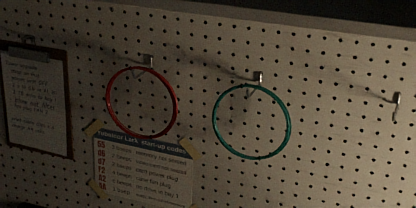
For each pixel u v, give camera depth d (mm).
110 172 1348
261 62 1136
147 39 1196
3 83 1351
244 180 1244
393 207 1158
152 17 1175
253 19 920
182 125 1244
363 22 868
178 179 1295
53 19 1250
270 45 1118
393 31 859
